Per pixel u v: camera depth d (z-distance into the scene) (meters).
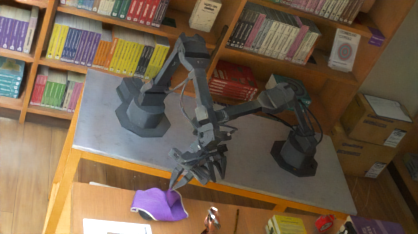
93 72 2.230
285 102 1.954
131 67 2.905
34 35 2.899
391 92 3.685
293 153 2.206
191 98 2.351
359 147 3.639
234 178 2.049
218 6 2.862
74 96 2.964
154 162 1.951
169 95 2.306
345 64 3.209
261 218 1.947
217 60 2.925
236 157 2.152
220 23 2.933
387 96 3.702
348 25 2.939
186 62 1.770
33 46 2.820
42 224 2.537
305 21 2.957
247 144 2.246
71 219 1.653
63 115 3.001
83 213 1.664
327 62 3.234
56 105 2.990
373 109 3.489
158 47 2.853
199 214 1.848
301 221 1.915
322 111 3.433
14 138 2.890
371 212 3.574
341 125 3.682
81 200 1.701
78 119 1.975
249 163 2.153
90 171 2.918
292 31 2.921
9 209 2.529
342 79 3.152
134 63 2.892
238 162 2.132
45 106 2.983
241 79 3.147
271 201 2.095
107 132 1.980
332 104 3.395
